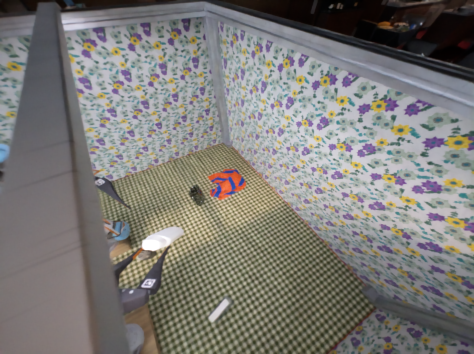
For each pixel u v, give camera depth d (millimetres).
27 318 55
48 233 72
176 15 528
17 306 57
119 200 478
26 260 66
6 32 407
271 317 643
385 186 395
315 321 636
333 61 309
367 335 567
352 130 389
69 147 104
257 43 490
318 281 715
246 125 842
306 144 546
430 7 5249
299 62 409
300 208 835
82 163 104
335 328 625
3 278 62
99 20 465
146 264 751
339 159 466
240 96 737
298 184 726
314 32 317
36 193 84
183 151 1114
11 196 83
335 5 4153
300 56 399
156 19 514
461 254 337
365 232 536
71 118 127
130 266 746
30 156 100
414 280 474
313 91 420
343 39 298
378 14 4285
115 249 773
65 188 86
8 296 59
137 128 819
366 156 395
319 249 792
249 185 1012
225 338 607
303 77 422
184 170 1080
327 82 378
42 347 51
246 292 690
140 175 1054
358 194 477
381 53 250
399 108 295
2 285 61
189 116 908
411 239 413
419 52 2671
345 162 455
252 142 891
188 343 599
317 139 495
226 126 1063
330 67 355
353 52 276
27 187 86
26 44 457
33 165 95
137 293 293
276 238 823
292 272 735
